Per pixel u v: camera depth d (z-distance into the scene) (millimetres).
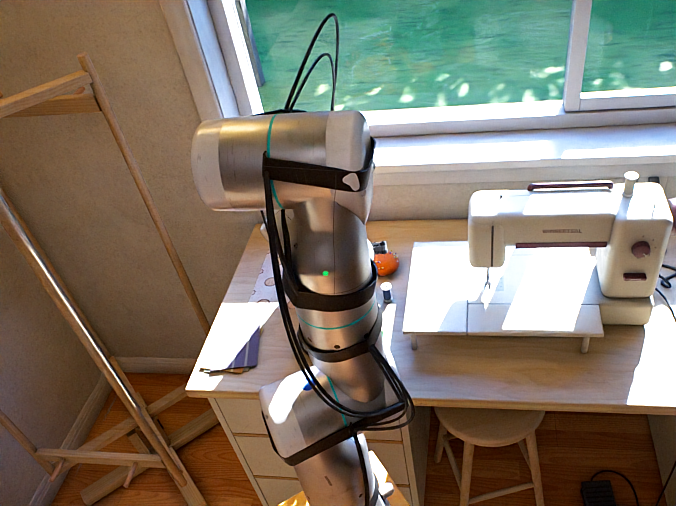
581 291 1342
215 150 614
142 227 1927
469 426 1550
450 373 1326
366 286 721
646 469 1900
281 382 881
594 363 1294
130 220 1913
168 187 1798
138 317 2251
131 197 1845
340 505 989
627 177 1191
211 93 1549
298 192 620
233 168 613
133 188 1819
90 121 1673
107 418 2335
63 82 1362
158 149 1707
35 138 1739
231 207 651
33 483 2029
